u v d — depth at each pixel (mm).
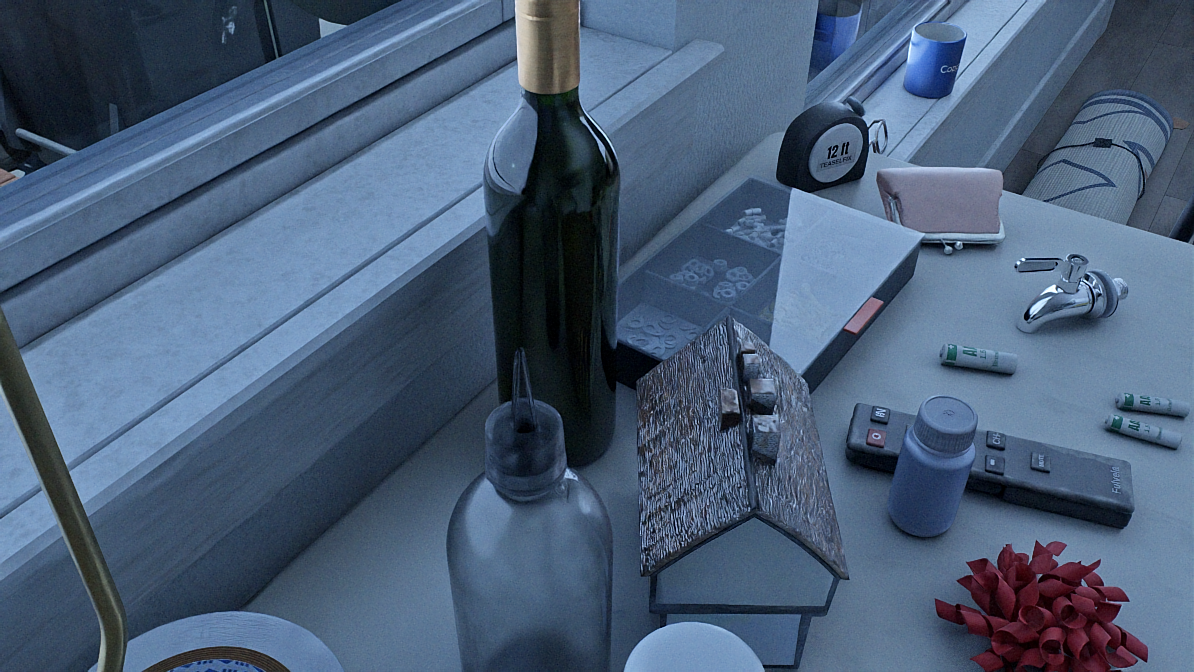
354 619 562
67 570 477
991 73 1868
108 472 470
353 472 664
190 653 434
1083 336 753
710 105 927
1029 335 754
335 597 573
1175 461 656
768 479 478
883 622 562
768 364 558
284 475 584
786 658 533
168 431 491
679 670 290
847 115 874
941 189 841
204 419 498
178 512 524
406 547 600
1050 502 616
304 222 632
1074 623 527
